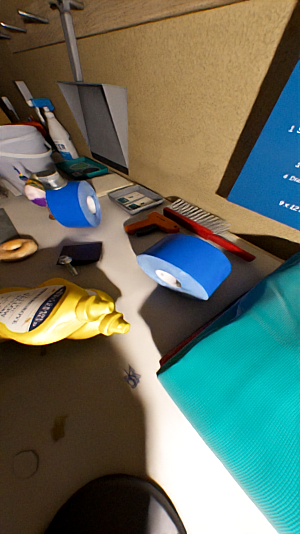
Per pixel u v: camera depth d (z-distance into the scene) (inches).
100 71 16.14
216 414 5.42
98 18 12.07
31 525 6.30
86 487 6.59
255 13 7.43
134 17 10.37
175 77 11.61
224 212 16.71
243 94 9.58
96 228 17.63
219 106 10.85
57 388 8.96
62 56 18.68
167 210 17.21
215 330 7.21
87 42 14.98
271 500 4.34
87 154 32.50
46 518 6.39
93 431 7.86
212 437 5.28
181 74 11.21
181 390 6.07
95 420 8.10
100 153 22.87
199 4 8.01
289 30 7.10
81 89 18.24
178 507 6.44
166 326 10.86
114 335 10.61
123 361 9.67
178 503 6.50
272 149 8.81
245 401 5.55
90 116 19.80
